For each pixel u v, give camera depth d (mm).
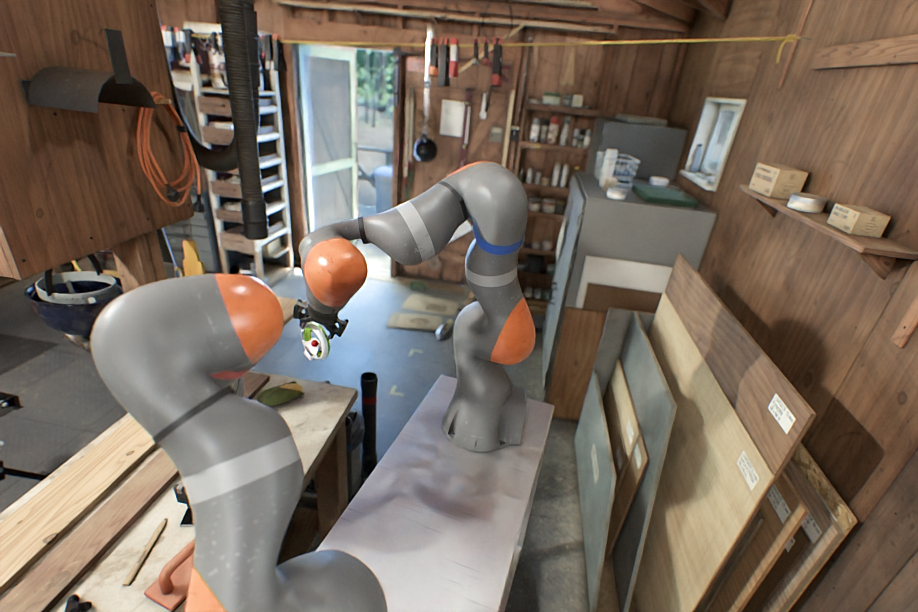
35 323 3373
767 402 1279
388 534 1134
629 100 3710
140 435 1316
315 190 4565
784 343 1684
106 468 1203
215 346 582
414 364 3361
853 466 1283
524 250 4236
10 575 945
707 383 1636
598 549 1881
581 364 2825
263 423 586
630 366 2254
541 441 1483
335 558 611
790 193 1692
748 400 1373
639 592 1899
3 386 2745
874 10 1479
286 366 3191
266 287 655
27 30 997
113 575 983
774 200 1663
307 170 4347
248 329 605
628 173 2902
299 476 603
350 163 5014
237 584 515
